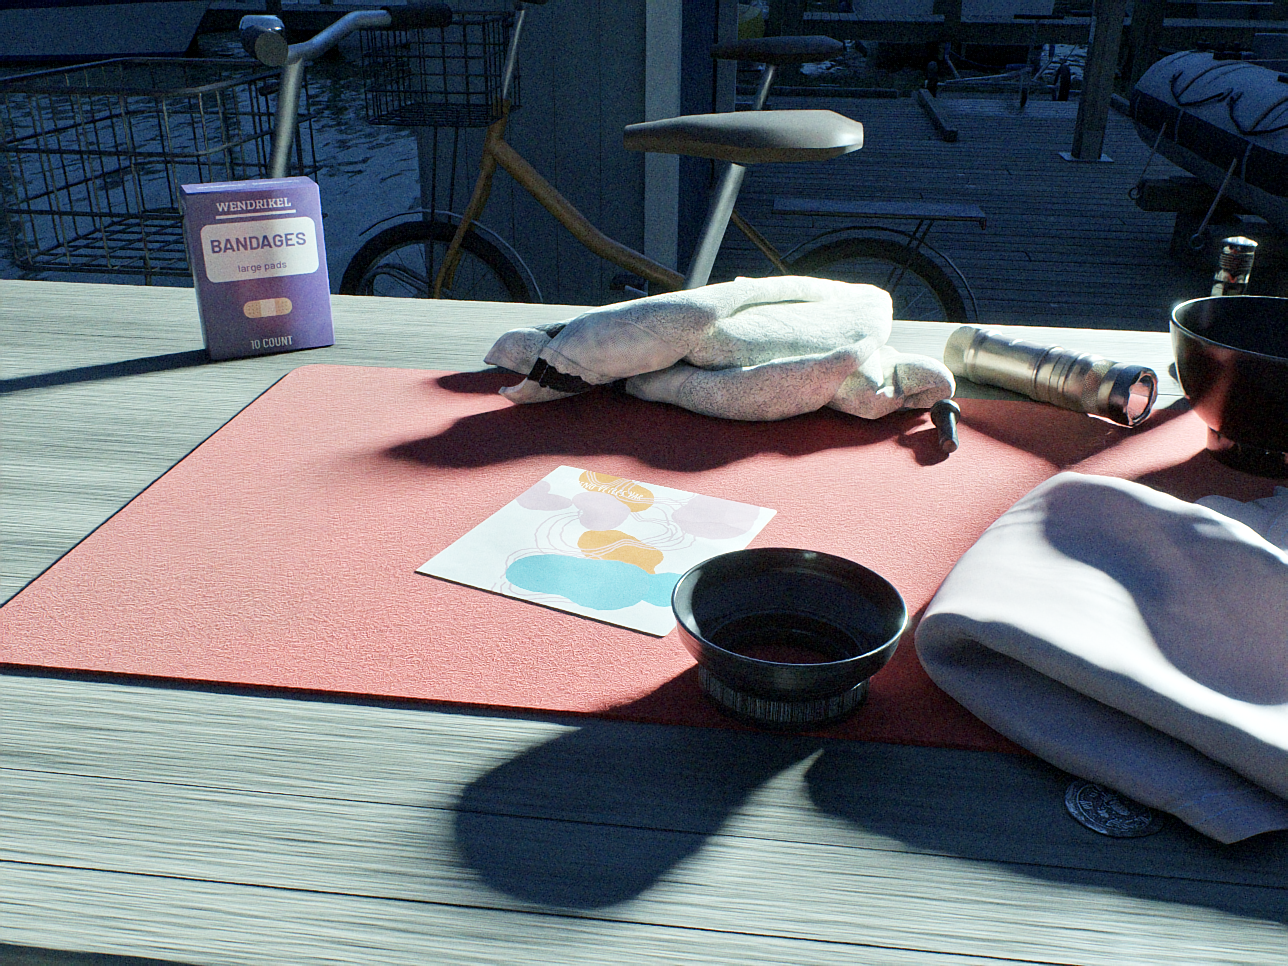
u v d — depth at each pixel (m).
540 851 0.346
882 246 2.650
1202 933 0.320
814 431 0.639
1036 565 0.455
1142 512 0.465
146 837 0.350
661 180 3.339
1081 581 0.437
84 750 0.387
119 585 0.481
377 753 0.387
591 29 3.219
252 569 0.494
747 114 1.395
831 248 2.668
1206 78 4.222
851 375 0.642
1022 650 0.394
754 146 1.331
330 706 0.411
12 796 0.366
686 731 0.400
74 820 0.357
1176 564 0.443
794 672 0.373
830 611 0.437
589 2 3.191
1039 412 0.668
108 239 1.545
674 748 0.391
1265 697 0.403
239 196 0.710
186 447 0.617
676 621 0.402
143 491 0.568
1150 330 3.728
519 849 0.347
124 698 0.414
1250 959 0.312
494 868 0.340
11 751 0.387
